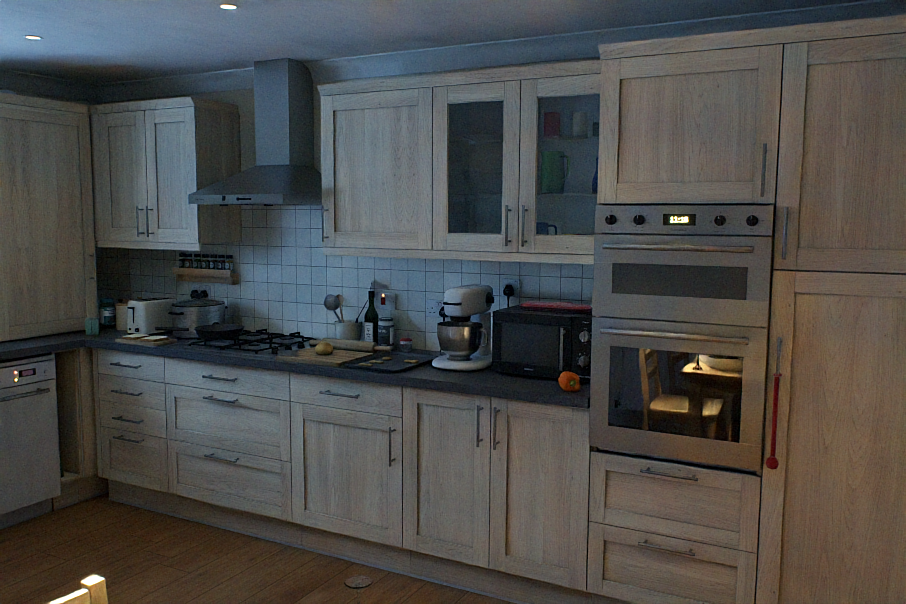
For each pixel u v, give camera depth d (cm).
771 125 253.4
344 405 344.2
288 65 387.8
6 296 401.7
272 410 363.9
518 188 323.2
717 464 274.6
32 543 375.6
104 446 421.9
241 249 439.0
